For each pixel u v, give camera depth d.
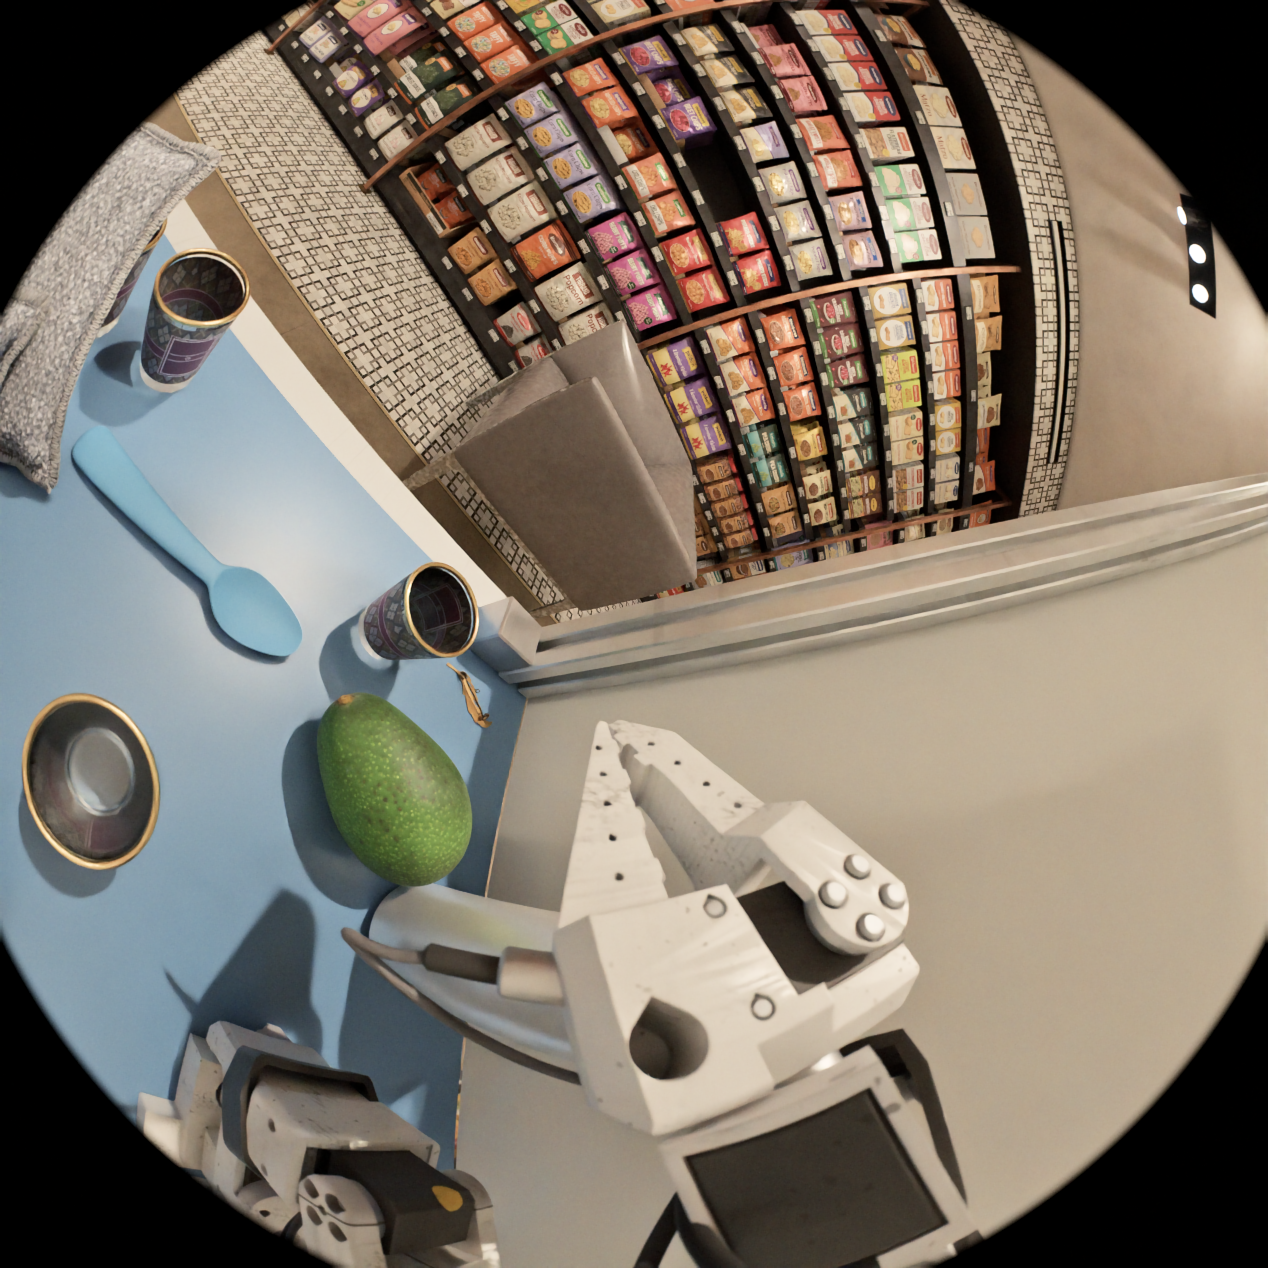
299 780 0.151
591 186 1.004
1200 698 0.087
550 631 0.309
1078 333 0.828
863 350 1.420
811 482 1.956
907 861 0.155
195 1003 0.057
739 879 0.080
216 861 0.099
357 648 0.200
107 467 0.069
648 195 1.039
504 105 0.680
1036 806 0.133
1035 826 0.128
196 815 0.098
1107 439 0.942
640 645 0.261
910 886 0.147
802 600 0.228
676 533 1.126
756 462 1.945
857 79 0.438
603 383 1.294
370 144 0.699
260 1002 0.085
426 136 0.712
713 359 1.546
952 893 0.134
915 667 0.210
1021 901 0.112
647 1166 0.092
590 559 1.210
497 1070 0.152
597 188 1.012
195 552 0.112
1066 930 0.089
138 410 0.081
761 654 0.255
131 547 0.087
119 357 0.062
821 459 2.046
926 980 0.115
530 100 0.674
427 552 0.266
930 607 0.211
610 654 0.269
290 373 0.166
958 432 1.565
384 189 0.899
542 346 1.584
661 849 0.215
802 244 1.105
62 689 0.052
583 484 1.000
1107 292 0.529
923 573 0.200
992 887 0.125
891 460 1.760
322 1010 0.109
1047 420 1.207
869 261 1.084
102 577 0.074
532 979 0.055
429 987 0.124
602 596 1.340
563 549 1.186
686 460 1.612
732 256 1.202
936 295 1.101
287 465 0.167
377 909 0.158
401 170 0.882
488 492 1.036
